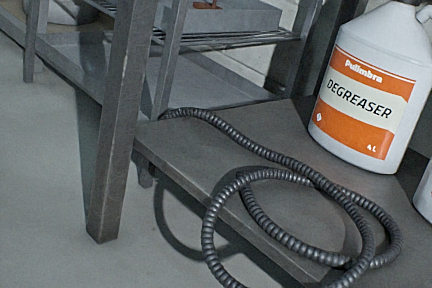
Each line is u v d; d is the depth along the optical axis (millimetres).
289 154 895
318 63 1257
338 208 772
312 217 735
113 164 827
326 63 1151
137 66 765
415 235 749
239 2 1285
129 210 1000
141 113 1056
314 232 703
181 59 1509
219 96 1322
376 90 848
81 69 1195
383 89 842
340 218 748
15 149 1099
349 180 858
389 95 841
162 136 854
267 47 1361
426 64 810
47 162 1082
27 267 807
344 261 635
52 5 1533
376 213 763
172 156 803
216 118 891
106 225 883
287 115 1046
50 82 1434
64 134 1200
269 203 744
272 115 1029
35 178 1023
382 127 863
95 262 853
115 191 859
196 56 1487
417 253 708
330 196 798
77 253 863
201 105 1248
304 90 1301
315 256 638
